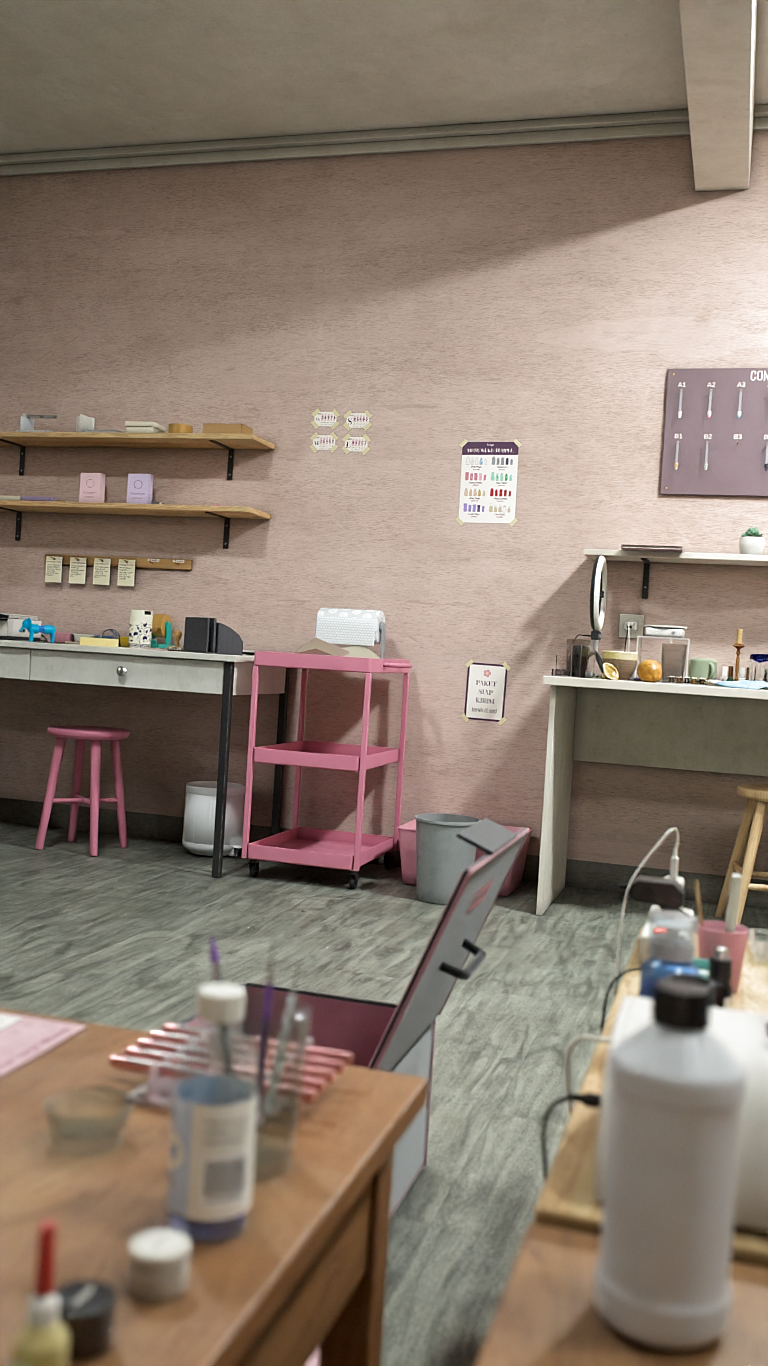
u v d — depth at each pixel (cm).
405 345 452.7
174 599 479.8
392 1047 150.5
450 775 447.8
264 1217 73.5
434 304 449.5
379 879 426.5
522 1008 278.6
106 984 276.9
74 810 461.9
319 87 419.8
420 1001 155.3
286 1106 91.6
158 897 373.8
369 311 456.7
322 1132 87.1
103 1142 83.0
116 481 487.1
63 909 349.5
